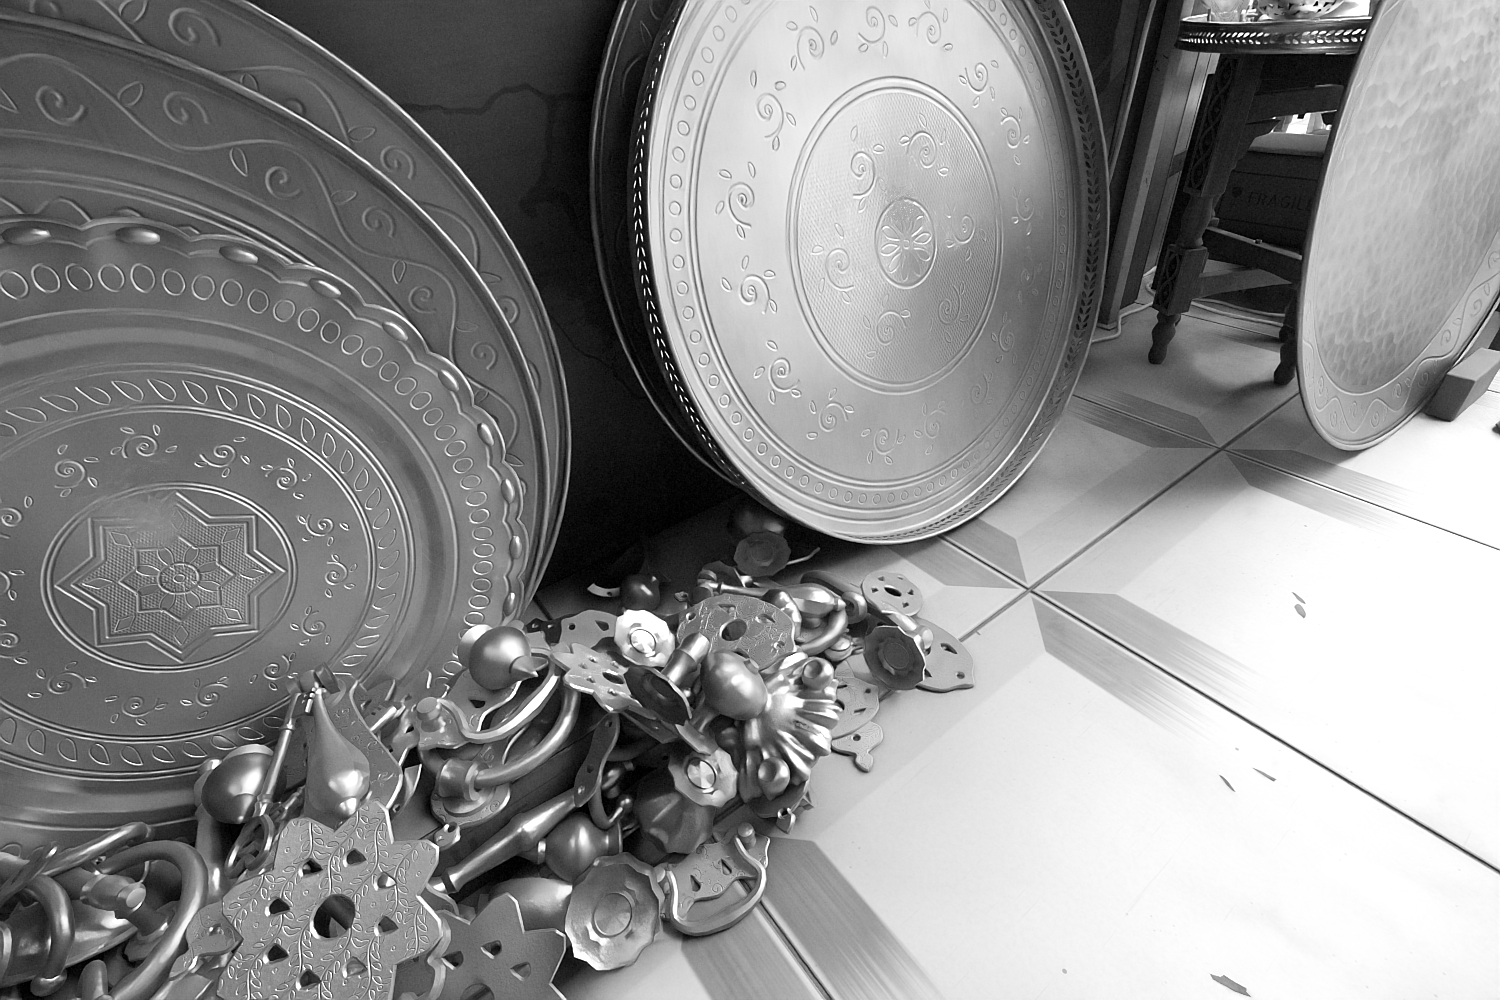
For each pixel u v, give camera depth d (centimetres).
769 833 52.5
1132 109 104.6
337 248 48.8
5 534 42.5
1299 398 99.0
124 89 40.8
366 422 51.5
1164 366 109.7
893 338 73.5
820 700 53.1
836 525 73.4
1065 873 48.7
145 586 46.5
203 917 38.8
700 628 58.3
